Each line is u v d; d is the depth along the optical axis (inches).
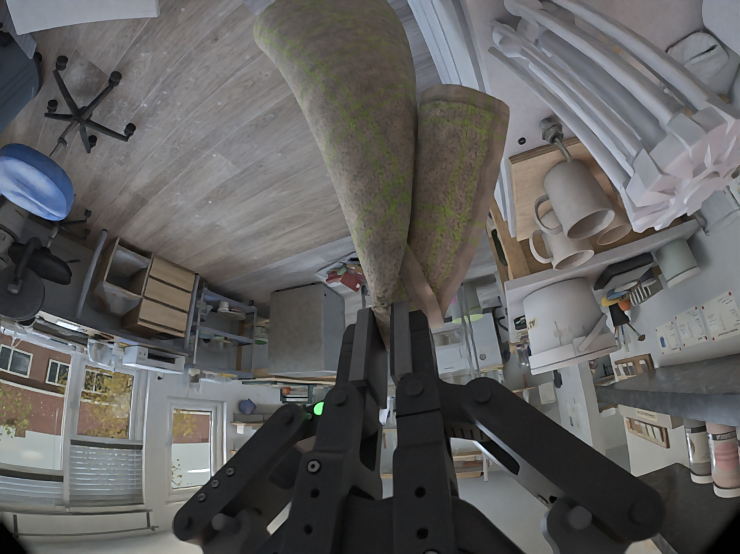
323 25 7.40
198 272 91.01
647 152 3.83
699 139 2.75
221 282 99.42
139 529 46.98
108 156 43.26
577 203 13.46
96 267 73.32
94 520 39.22
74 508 36.60
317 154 51.54
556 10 7.25
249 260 85.70
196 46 30.39
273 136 46.76
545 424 2.06
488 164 5.08
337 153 5.65
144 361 65.93
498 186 21.21
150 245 73.41
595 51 4.61
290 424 3.01
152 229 66.60
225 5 26.43
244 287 104.50
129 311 72.13
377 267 4.52
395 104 5.84
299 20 7.88
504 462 2.46
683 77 3.12
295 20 7.95
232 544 1.97
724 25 4.74
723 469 6.03
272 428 3.02
